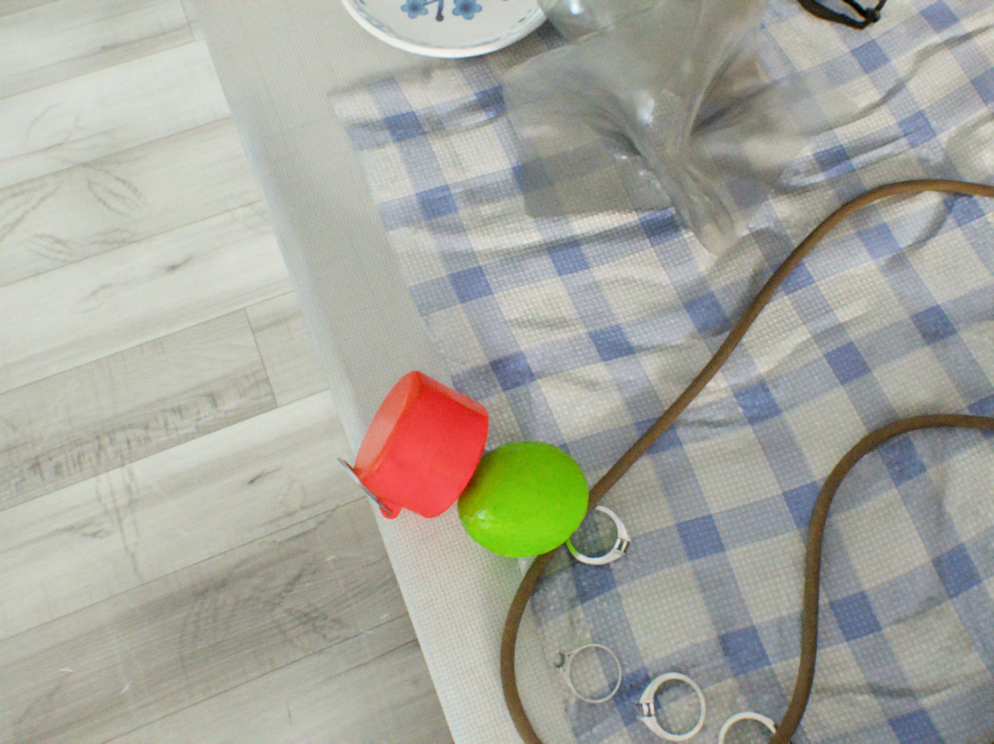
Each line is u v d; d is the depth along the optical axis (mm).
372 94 342
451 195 326
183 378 1243
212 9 359
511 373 301
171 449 1205
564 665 266
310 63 349
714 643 271
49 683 1095
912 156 337
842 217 322
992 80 349
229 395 1235
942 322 312
